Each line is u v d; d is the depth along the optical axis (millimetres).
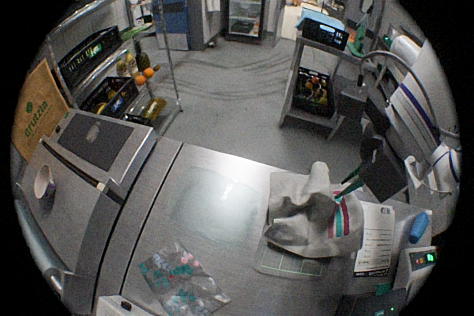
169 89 2006
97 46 599
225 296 302
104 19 738
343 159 1559
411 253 265
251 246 367
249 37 2570
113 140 427
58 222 252
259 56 2461
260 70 2242
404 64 99
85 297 209
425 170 529
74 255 223
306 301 294
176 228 382
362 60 180
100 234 310
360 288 290
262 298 304
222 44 2670
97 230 300
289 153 1575
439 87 73
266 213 407
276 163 1520
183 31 2219
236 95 1949
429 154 121
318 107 1602
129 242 353
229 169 463
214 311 286
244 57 2424
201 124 1719
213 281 321
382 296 185
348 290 294
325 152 1593
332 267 333
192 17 2033
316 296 298
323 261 341
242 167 467
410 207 395
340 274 321
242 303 298
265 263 345
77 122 469
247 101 1902
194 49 2524
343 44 880
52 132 482
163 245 359
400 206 401
